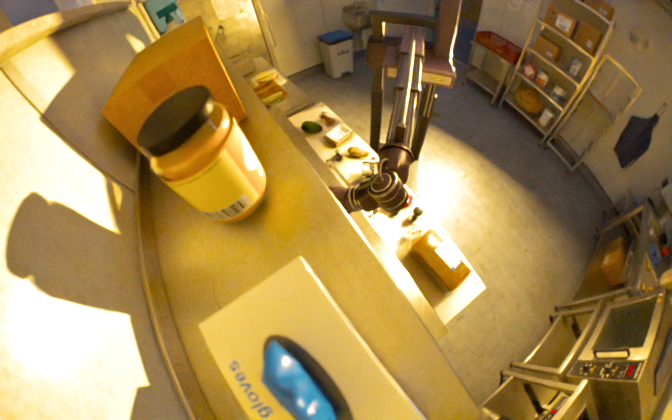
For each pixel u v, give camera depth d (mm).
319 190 287
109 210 219
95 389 86
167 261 275
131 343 159
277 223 276
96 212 191
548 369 809
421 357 195
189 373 203
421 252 770
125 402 106
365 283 235
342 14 2248
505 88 2220
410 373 190
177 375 183
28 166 86
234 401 194
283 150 323
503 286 1513
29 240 80
